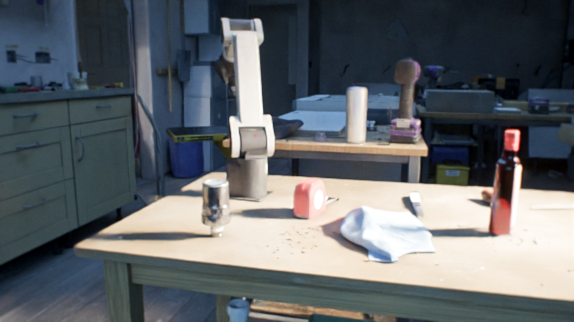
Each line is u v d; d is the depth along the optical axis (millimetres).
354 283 612
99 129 2638
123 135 2889
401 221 822
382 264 653
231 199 987
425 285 588
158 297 2024
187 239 750
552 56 6550
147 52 4052
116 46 5468
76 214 2476
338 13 7188
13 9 2560
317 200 868
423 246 709
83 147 2446
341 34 7237
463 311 624
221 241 742
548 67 6591
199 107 4602
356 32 7175
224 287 711
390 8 6983
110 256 703
